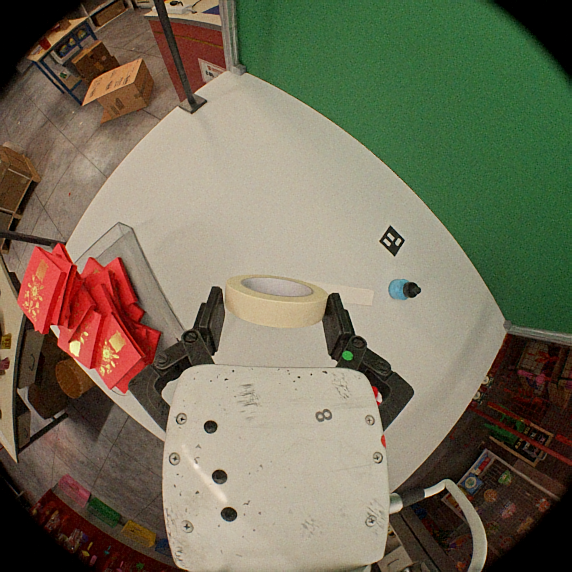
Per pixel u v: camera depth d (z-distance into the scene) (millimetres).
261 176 463
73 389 895
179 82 782
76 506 802
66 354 926
